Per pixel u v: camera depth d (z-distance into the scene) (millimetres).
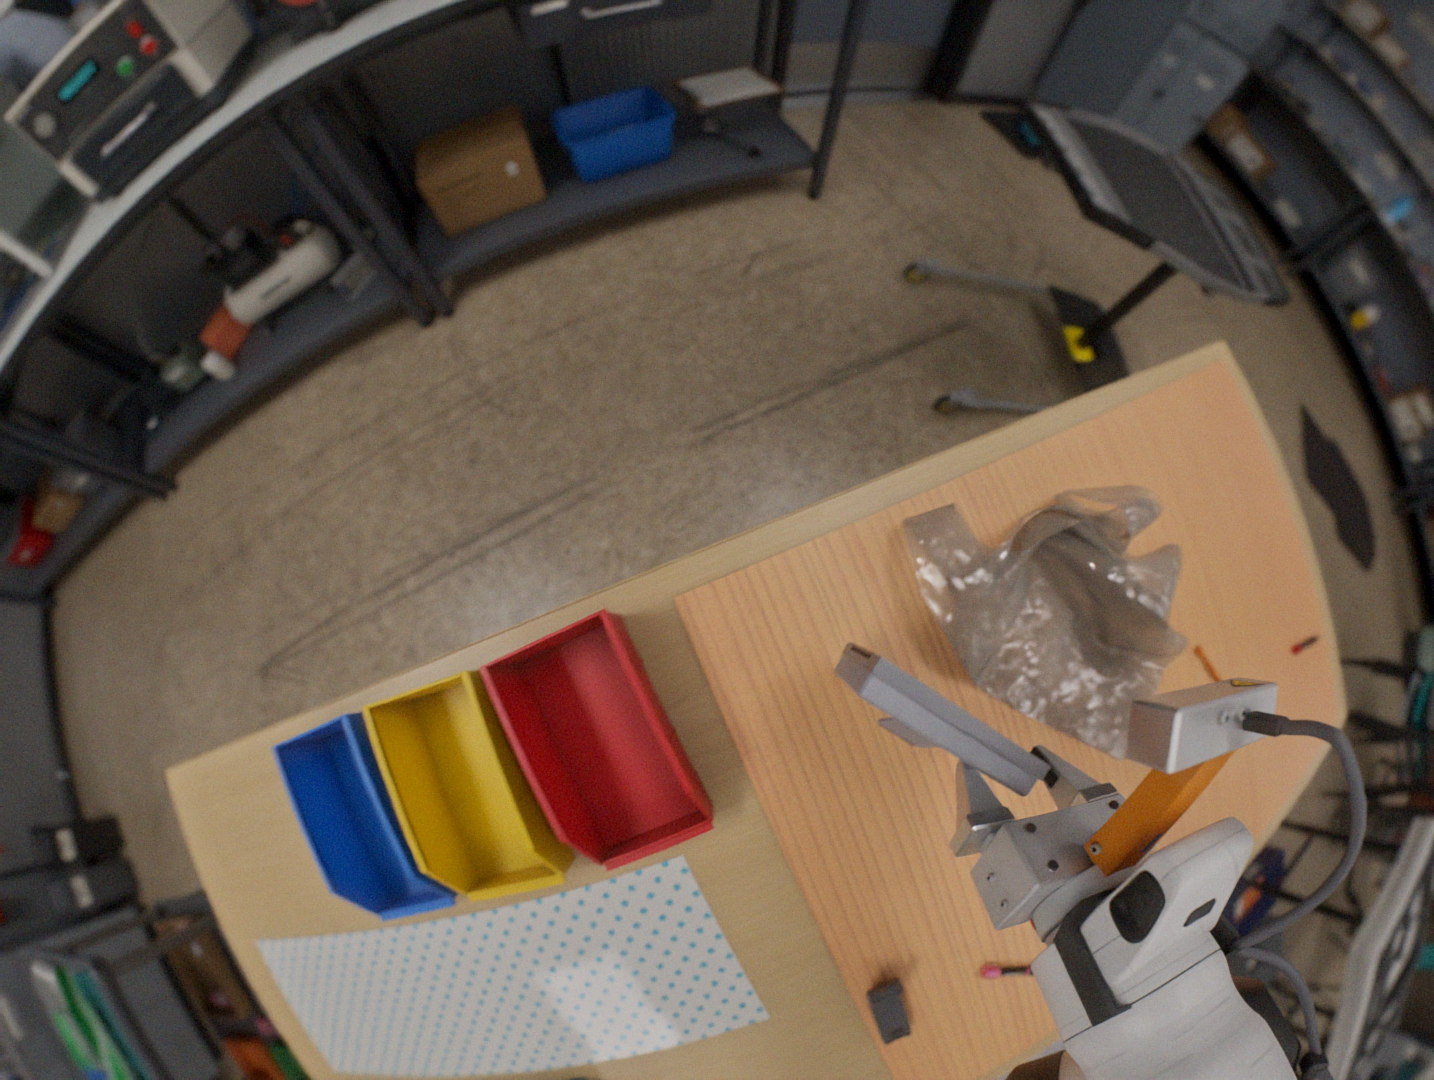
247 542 1160
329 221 1200
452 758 379
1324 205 1300
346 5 448
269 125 496
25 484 896
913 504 437
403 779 324
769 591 418
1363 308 1365
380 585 1154
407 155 1145
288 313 1137
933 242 1427
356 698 388
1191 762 116
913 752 394
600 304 1328
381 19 464
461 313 1319
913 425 1280
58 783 803
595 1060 322
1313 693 406
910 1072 321
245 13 408
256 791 359
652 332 1312
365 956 331
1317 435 1405
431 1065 304
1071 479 449
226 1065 697
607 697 396
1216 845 109
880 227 1428
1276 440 1374
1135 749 134
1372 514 1357
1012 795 387
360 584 1152
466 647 403
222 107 434
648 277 1351
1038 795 386
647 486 1224
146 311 936
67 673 995
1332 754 1091
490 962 342
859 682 282
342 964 325
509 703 338
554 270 1353
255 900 330
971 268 1412
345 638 1122
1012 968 340
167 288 940
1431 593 1258
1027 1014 333
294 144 574
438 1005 325
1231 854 105
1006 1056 320
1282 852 916
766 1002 345
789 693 402
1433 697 579
